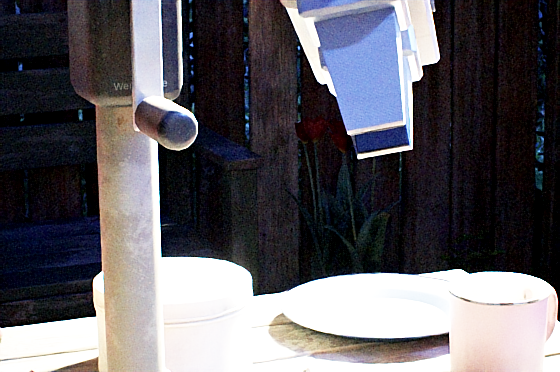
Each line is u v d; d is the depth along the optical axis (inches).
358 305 52.26
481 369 43.60
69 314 93.83
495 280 45.89
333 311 51.60
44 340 49.30
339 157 122.87
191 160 117.74
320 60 18.16
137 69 32.19
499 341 43.20
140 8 31.91
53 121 112.64
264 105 119.13
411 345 48.46
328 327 48.46
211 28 115.94
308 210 122.83
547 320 46.40
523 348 43.38
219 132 118.15
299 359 47.25
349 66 16.66
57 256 99.58
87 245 102.38
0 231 106.48
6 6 109.19
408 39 17.99
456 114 126.27
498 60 126.92
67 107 108.65
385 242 126.31
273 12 117.65
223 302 44.32
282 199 121.60
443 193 127.50
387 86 16.66
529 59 128.02
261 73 118.41
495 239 130.77
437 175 126.87
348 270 116.78
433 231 127.95
